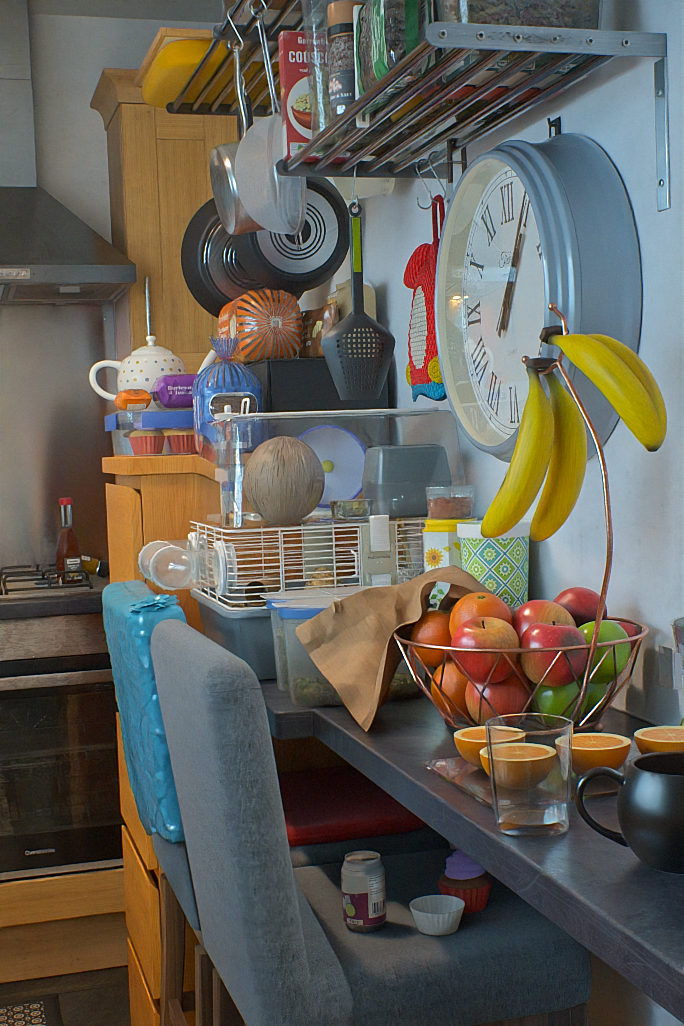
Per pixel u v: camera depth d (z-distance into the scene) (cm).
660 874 107.1
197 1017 197.2
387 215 249.1
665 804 105.2
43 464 371.7
